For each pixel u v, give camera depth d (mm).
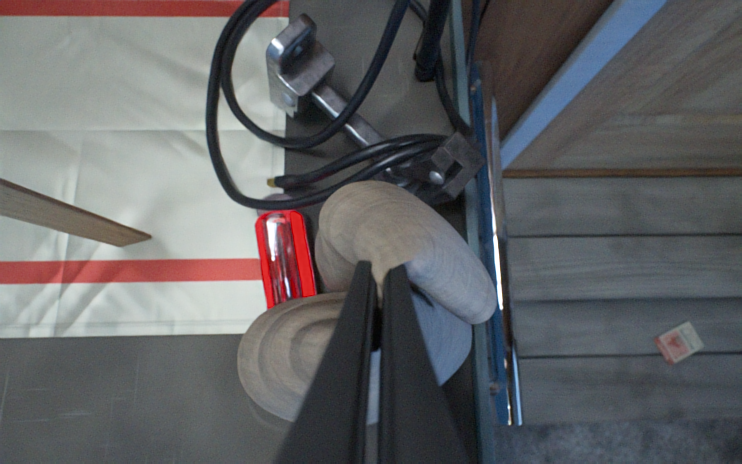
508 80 589
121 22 335
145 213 301
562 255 928
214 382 279
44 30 332
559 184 965
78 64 326
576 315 1078
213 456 269
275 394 184
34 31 331
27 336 280
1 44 328
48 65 325
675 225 952
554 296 908
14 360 278
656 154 885
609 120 732
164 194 305
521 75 577
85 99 320
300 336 133
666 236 947
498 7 447
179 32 335
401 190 143
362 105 327
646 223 951
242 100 323
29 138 311
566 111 686
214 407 275
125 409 273
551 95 604
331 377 56
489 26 477
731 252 941
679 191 970
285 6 343
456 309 137
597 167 959
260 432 273
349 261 131
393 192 135
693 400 1040
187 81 326
